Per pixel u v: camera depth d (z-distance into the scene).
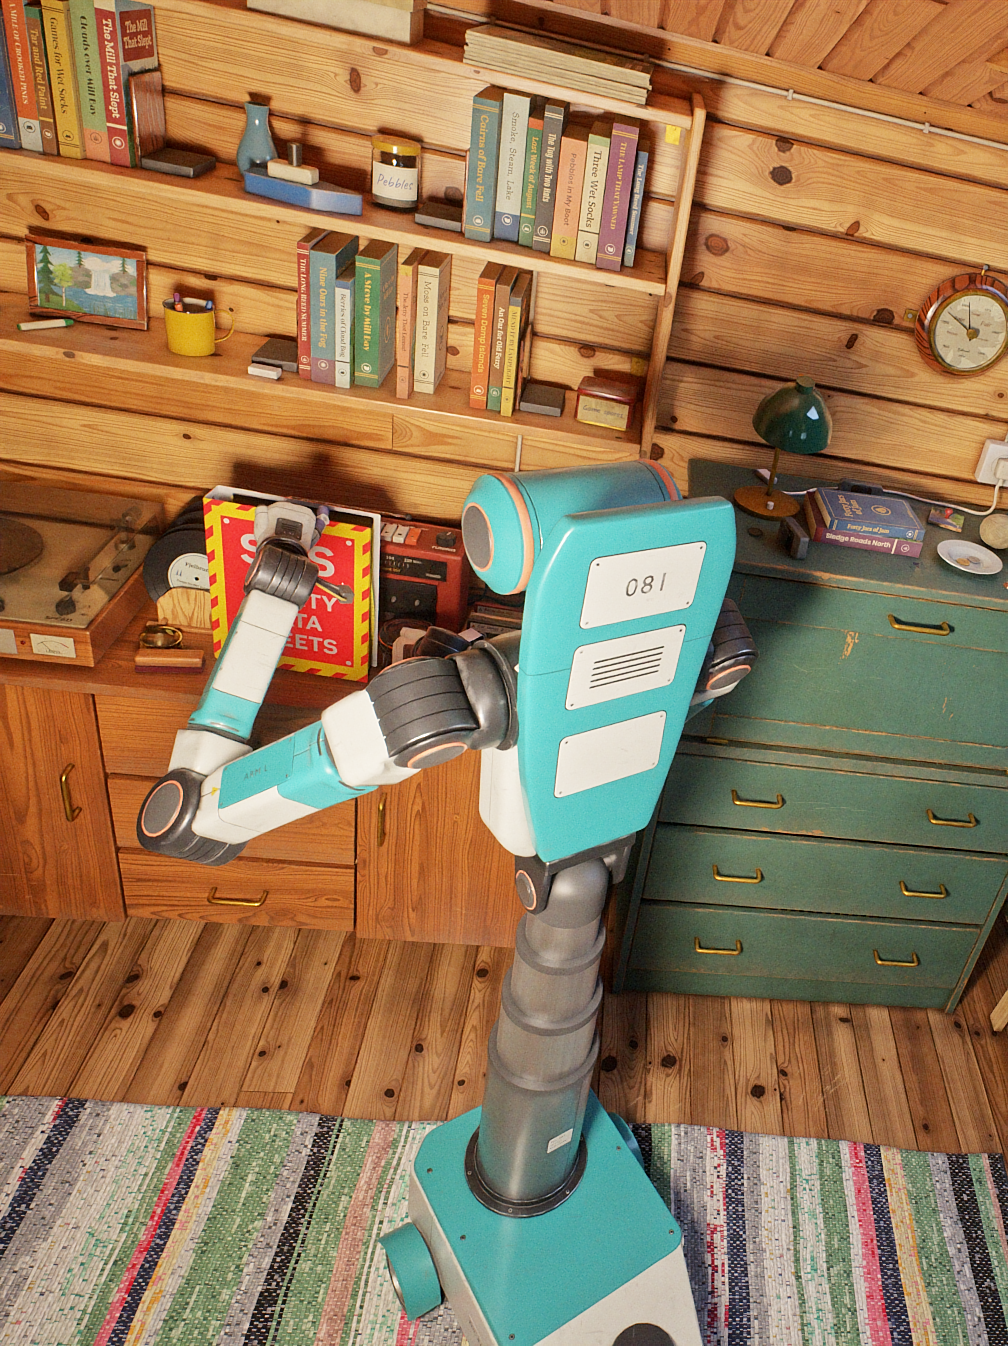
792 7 1.448
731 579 1.755
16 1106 1.818
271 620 1.317
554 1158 1.610
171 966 2.113
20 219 1.711
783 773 2.004
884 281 1.918
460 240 1.621
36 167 1.489
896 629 1.847
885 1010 2.425
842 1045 2.317
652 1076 2.148
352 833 1.930
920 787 2.062
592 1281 1.583
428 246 1.603
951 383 2.040
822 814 2.073
